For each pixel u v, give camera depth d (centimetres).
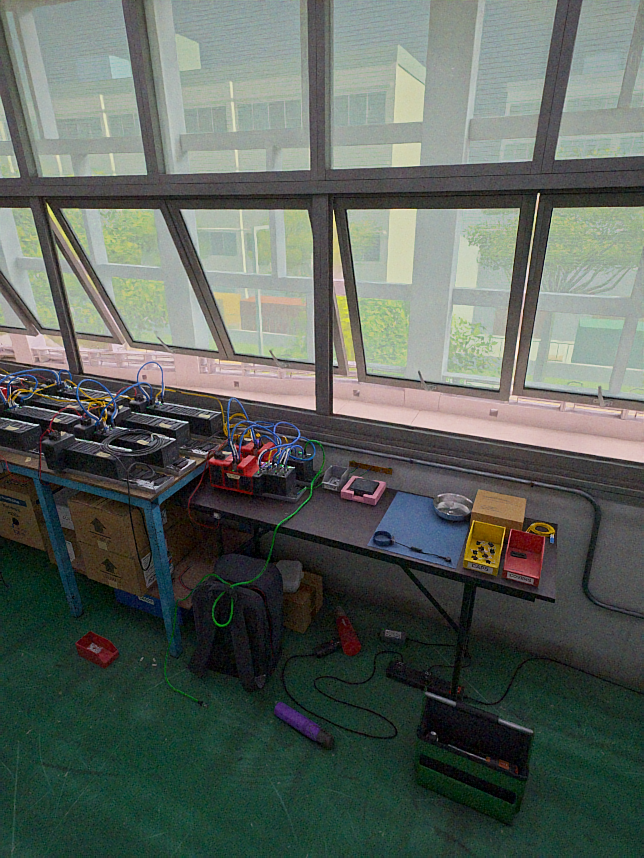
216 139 339.1
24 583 258.3
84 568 227.2
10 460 208.8
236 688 201.4
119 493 187.2
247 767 173.8
